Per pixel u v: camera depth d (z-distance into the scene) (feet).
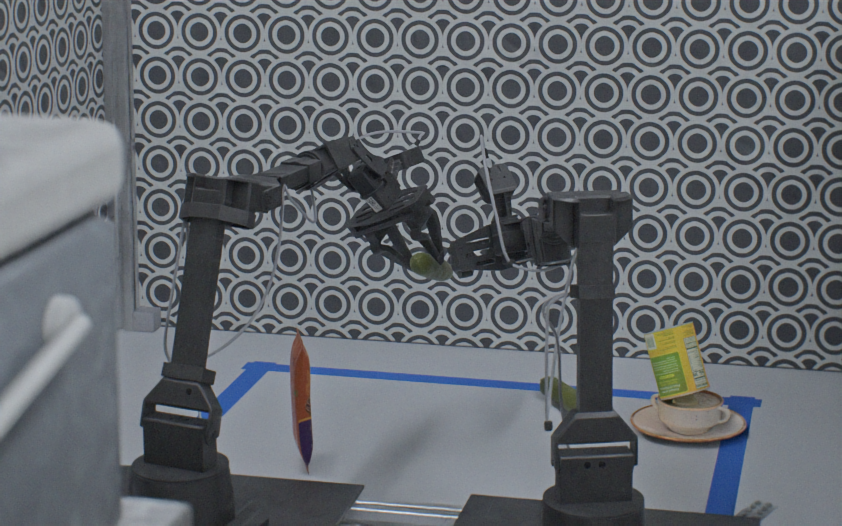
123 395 10.712
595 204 8.011
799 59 10.821
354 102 11.411
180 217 8.635
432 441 10.028
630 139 11.105
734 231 11.076
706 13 10.883
